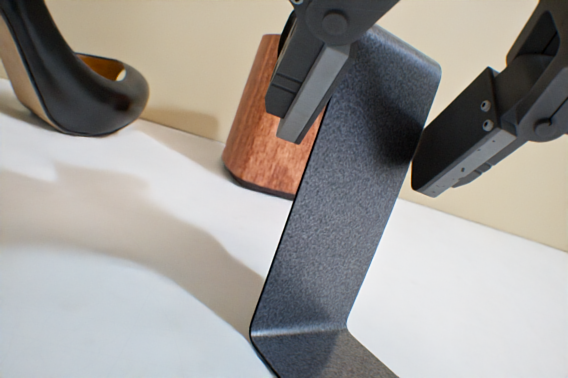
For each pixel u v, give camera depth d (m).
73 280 0.111
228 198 0.239
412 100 0.119
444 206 0.484
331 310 0.133
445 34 0.416
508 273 0.304
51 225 0.134
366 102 0.109
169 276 0.134
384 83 0.110
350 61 0.084
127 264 0.131
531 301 0.251
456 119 0.109
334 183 0.113
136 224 0.162
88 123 0.245
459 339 0.162
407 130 0.122
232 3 0.362
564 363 0.170
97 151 0.233
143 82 0.287
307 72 0.095
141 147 0.278
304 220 0.112
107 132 0.263
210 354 0.104
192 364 0.097
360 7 0.072
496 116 0.092
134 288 0.119
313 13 0.075
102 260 0.127
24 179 0.160
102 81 0.244
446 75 0.431
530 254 0.427
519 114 0.086
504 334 0.182
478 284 0.247
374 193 0.124
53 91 0.221
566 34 0.071
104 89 0.245
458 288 0.226
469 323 0.182
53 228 0.133
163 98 0.375
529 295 0.263
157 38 0.357
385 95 0.112
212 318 0.120
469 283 0.243
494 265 0.313
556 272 0.381
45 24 0.203
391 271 0.216
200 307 0.123
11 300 0.092
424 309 0.181
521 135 0.089
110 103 0.250
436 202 0.479
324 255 0.121
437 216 0.440
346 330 0.137
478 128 0.097
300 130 0.107
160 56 0.362
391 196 0.128
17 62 0.208
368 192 0.122
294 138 0.110
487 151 0.098
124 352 0.092
